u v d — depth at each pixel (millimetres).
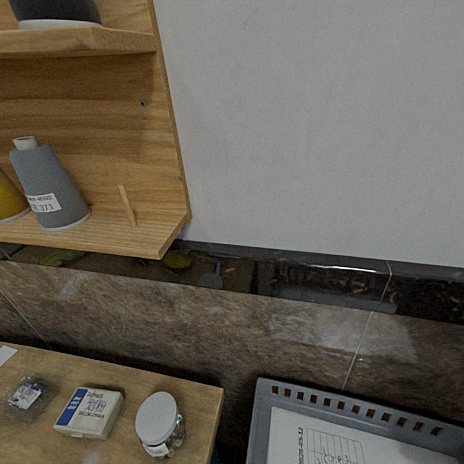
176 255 389
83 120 313
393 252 333
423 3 204
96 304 550
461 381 414
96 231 325
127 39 208
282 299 405
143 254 292
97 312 569
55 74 288
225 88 268
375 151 269
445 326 358
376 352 425
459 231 298
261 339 481
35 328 694
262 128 283
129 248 292
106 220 347
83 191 380
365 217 314
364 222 319
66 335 677
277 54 241
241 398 651
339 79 241
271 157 299
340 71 238
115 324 582
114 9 240
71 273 503
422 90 232
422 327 369
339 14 217
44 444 452
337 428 458
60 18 193
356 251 345
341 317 397
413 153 262
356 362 453
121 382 522
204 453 422
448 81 226
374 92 241
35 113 323
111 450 436
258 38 238
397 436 449
